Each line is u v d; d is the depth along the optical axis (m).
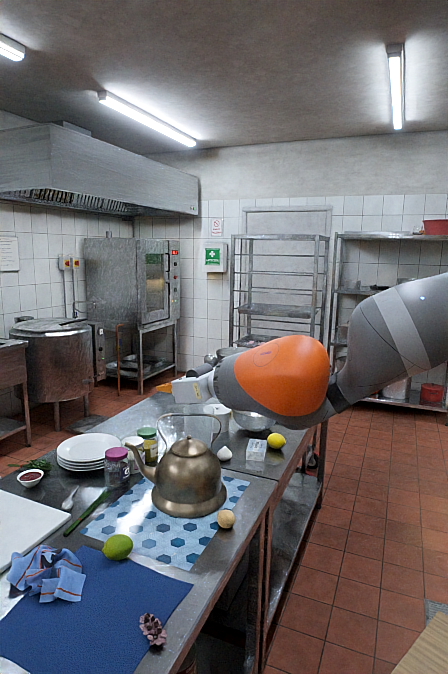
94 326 4.072
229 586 1.618
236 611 1.626
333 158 4.415
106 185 3.433
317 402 0.648
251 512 1.155
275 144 4.625
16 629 0.771
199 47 2.466
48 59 2.627
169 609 0.828
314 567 2.137
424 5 1.968
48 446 3.422
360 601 1.921
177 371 5.656
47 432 3.686
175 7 2.048
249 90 3.129
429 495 2.796
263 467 1.402
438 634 0.865
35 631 0.768
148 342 5.767
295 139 4.474
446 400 4.399
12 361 3.158
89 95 3.262
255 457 1.445
